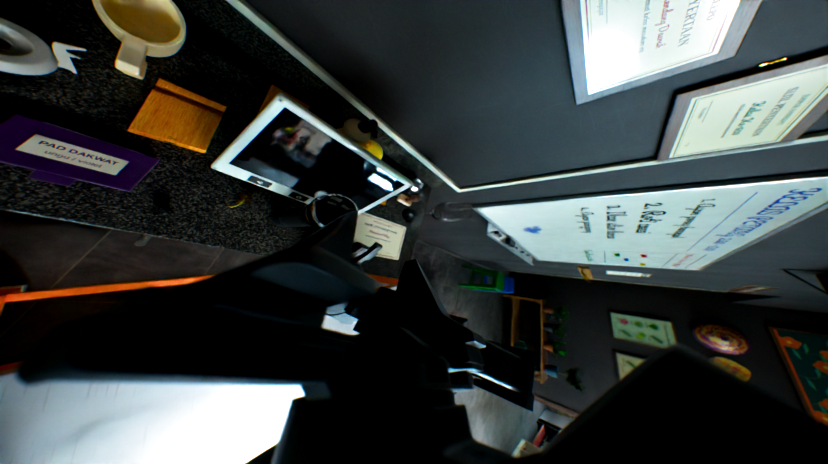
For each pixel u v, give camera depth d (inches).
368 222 24.73
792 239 33.39
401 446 2.12
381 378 2.36
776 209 25.67
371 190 17.60
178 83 14.14
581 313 133.86
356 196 17.95
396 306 6.05
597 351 121.45
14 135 9.54
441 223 56.37
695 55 12.64
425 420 2.32
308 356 2.57
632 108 17.01
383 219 26.55
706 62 12.89
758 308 99.98
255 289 2.01
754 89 13.85
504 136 22.26
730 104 14.99
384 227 26.53
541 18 12.58
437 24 13.72
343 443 2.10
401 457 2.06
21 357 26.23
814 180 20.34
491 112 19.61
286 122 11.76
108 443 11.07
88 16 11.74
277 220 16.47
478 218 47.88
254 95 17.40
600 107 17.38
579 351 125.49
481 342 5.07
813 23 10.99
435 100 19.35
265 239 16.93
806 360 87.19
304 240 4.12
